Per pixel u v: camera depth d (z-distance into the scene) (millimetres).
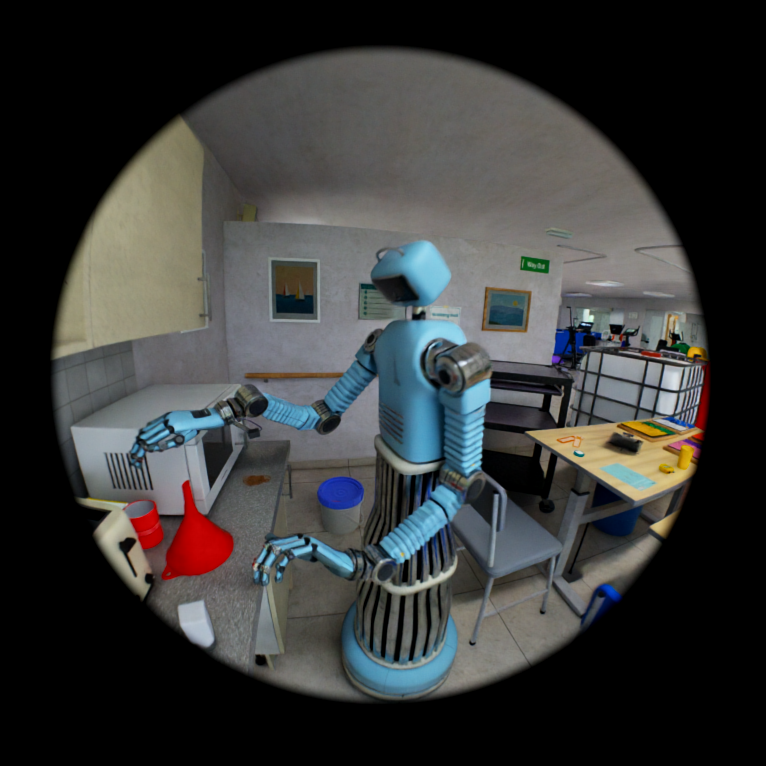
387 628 848
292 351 2366
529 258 2592
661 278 4895
